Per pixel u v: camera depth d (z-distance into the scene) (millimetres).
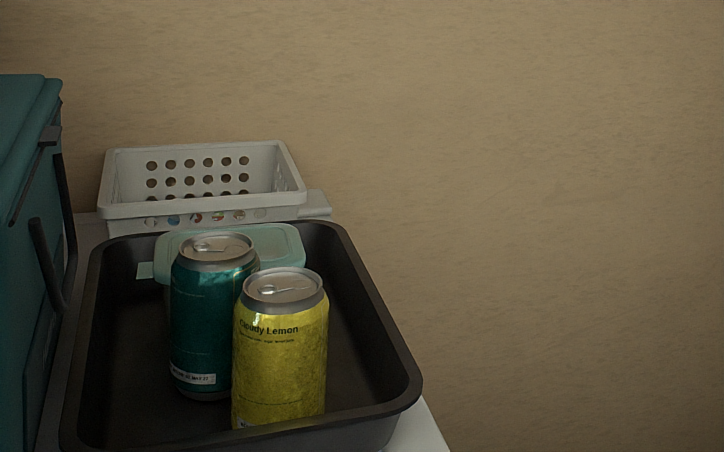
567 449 1332
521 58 1165
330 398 653
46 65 953
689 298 1360
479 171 1177
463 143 1159
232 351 630
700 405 1414
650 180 1286
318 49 1059
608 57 1215
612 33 1209
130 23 975
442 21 1111
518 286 1239
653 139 1272
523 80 1173
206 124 1029
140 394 645
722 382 1421
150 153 979
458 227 1183
